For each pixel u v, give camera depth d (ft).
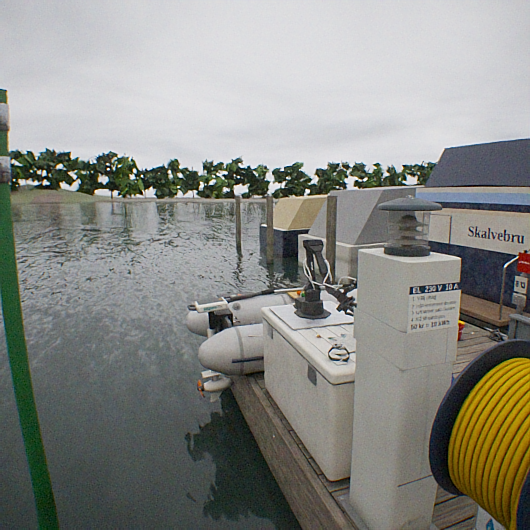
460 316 17.267
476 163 16.926
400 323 4.062
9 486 7.301
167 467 8.226
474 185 16.419
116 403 10.809
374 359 4.549
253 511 7.021
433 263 3.996
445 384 4.292
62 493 7.209
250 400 8.915
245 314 11.335
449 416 3.048
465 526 4.743
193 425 9.802
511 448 2.506
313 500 5.709
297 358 6.488
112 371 12.790
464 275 16.944
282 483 7.086
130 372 12.727
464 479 2.875
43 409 10.311
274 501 7.281
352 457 5.157
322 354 5.889
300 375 6.419
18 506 6.824
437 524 4.817
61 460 8.231
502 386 2.858
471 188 16.332
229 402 10.885
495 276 15.406
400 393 4.151
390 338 4.233
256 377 9.146
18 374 4.604
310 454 6.432
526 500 2.230
